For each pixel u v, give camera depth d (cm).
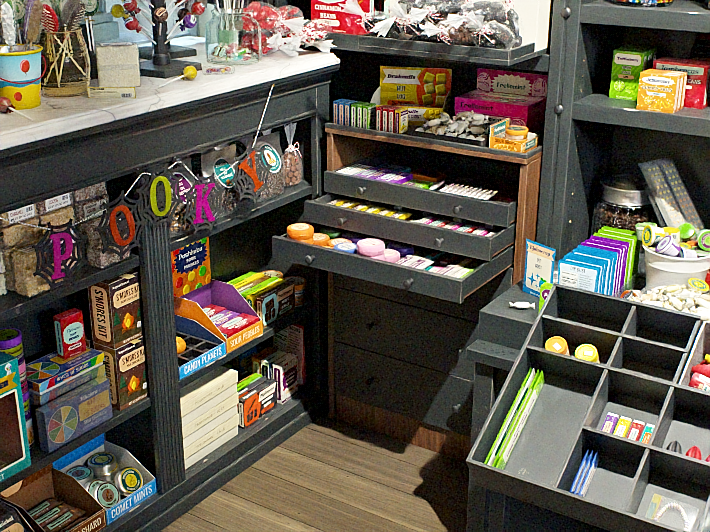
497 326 217.5
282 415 284.2
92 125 198.4
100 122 200.0
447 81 275.8
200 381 262.1
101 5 296.0
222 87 229.1
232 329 262.9
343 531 246.8
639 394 183.1
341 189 264.4
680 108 226.7
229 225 250.0
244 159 242.1
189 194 229.5
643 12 219.0
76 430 220.6
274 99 251.6
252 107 244.9
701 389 174.8
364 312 278.6
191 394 255.5
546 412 188.2
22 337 227.7
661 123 224.2
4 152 182.1
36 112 197.1
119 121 204.2
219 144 237.4
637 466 176.0
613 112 229.5
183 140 226.6
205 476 259.3
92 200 219.0
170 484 247.6
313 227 264.6
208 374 265.8
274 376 287.5
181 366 246.1
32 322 229.3
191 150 228.8
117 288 223.2
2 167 185.7
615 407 184.7
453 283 226.1
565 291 196.2
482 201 242.1
